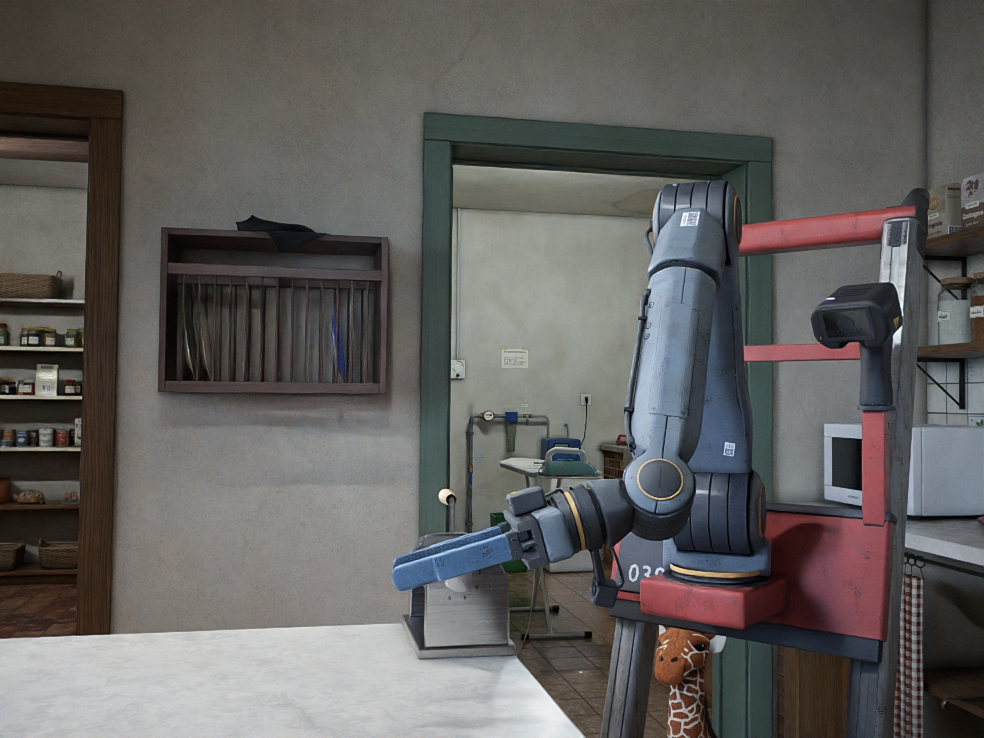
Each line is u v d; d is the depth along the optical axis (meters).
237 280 2.794
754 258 3.154
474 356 7.089
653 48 3.122
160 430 2.762
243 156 2.837
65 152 4.674
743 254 1.668
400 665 1.171
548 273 7.230
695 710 2.341
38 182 6.379
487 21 3.008
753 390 3.137
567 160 3.151
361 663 1.179
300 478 2.840
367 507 2.878
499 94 3.008
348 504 2.866
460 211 7.105
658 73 3.123
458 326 7.053
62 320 6.502
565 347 7.238
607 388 7.296
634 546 1.526
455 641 1.209
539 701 1.036
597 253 7.317
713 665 3.346
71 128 2.831
